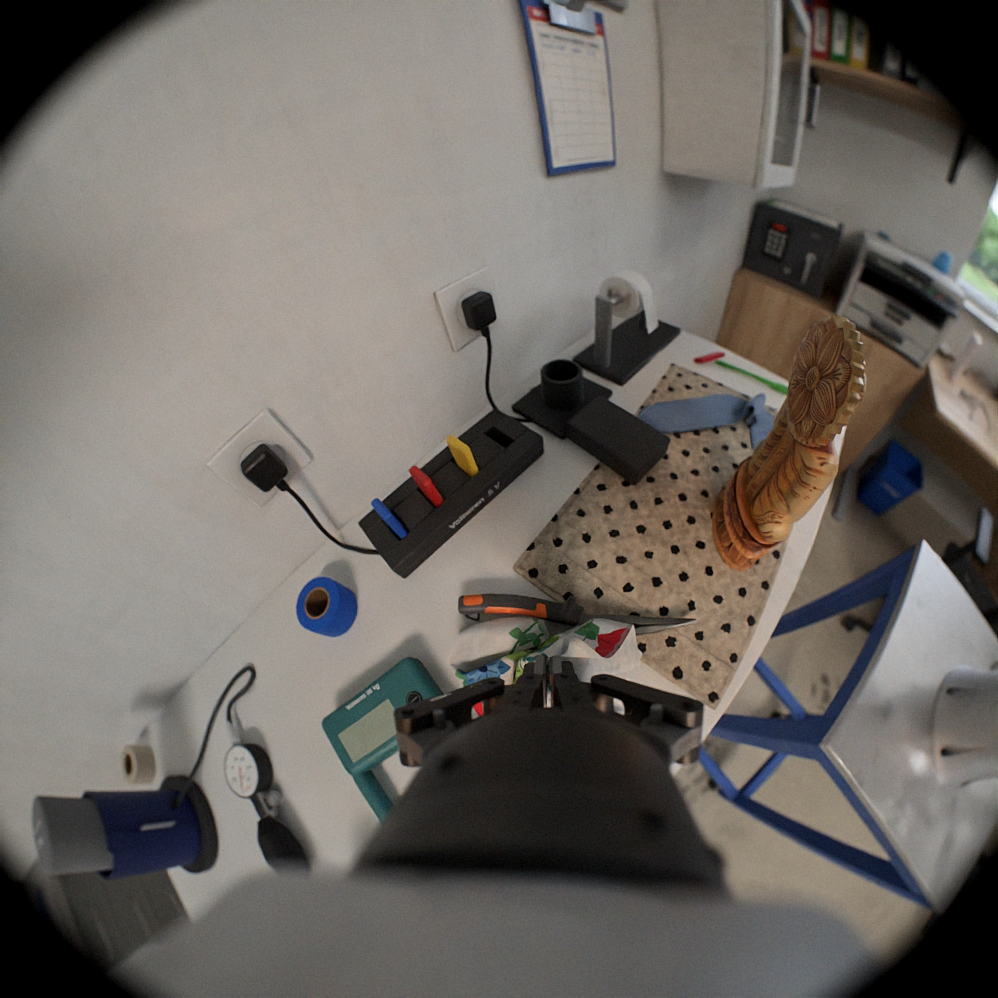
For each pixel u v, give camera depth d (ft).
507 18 0.387
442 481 1.279
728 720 1.352
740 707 2.713
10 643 0.364
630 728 0.306
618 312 1.388
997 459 0.959
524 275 1.263
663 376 1.499
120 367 0.492
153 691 0.982
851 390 0.373
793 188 2.238
